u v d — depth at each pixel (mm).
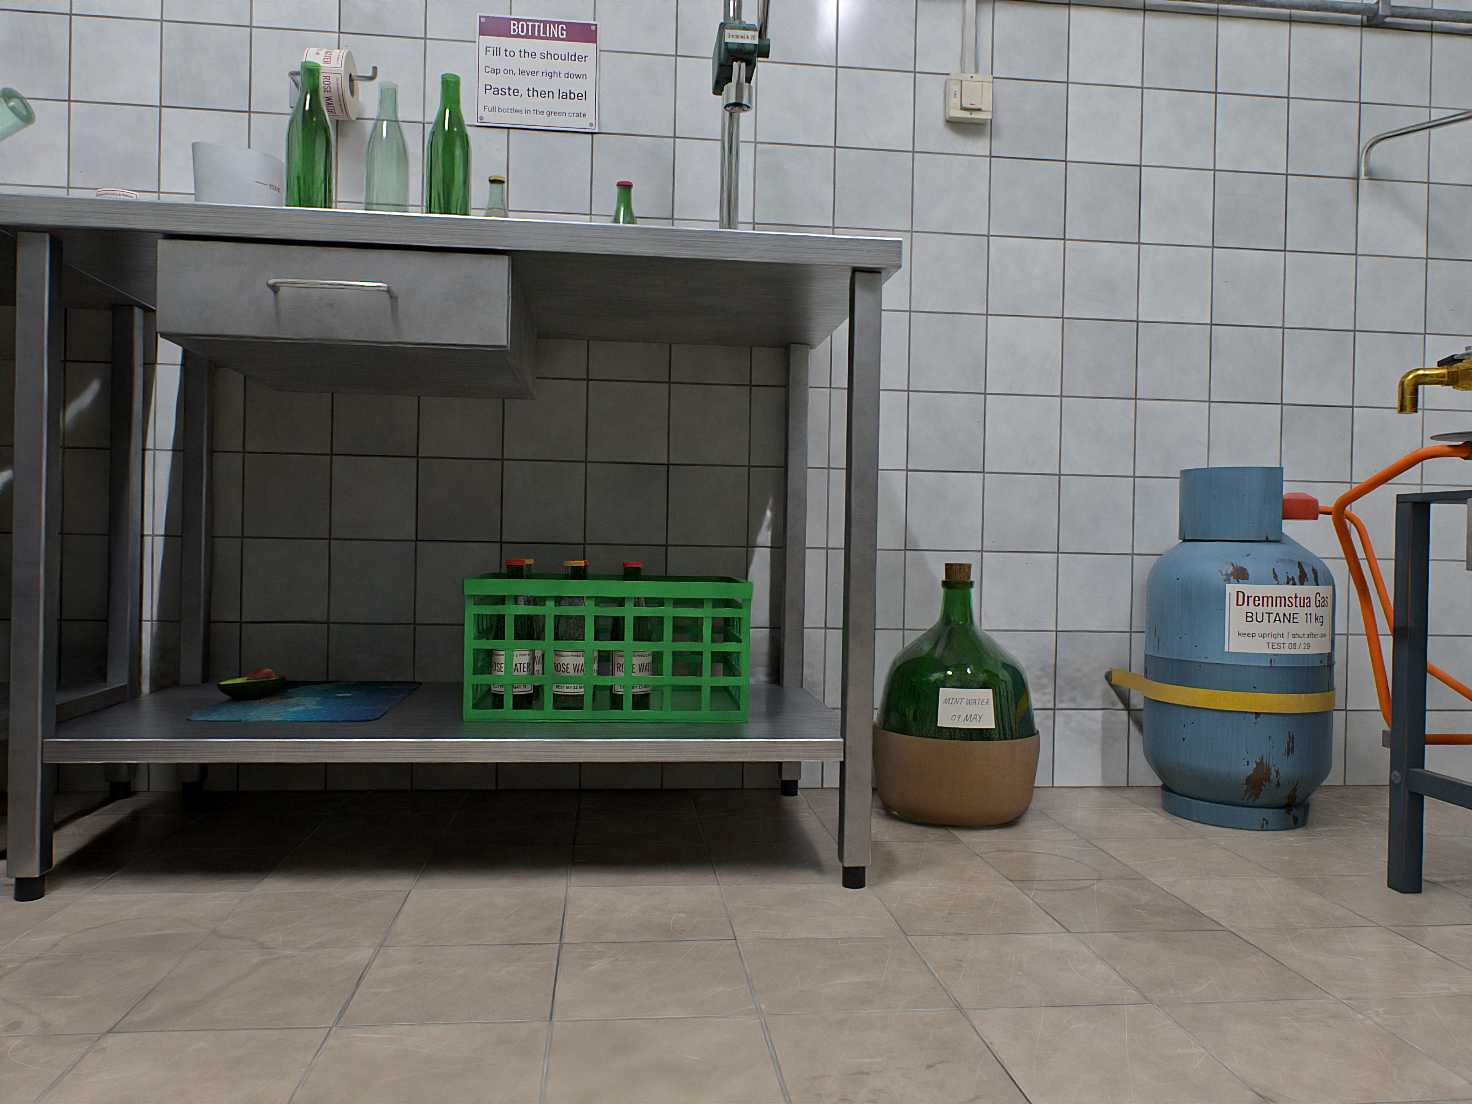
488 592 1513
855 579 1439
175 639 1912
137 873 1452
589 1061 952
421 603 1957
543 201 1975
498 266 1375
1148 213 2100
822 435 2034
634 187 1993
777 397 2024
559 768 1986
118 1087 892
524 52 1964
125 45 1895
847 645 1441
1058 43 2078
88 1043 968
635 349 1995
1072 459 2087
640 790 1995
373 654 1948
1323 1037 1028
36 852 1331
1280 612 1754
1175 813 1879
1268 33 2124
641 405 1997
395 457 1950
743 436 2018
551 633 1525
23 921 1266
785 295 1590
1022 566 2078
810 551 2033
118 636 1844
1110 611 2098
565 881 1454
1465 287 2173
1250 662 1761
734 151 1773
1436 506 2170
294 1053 956
